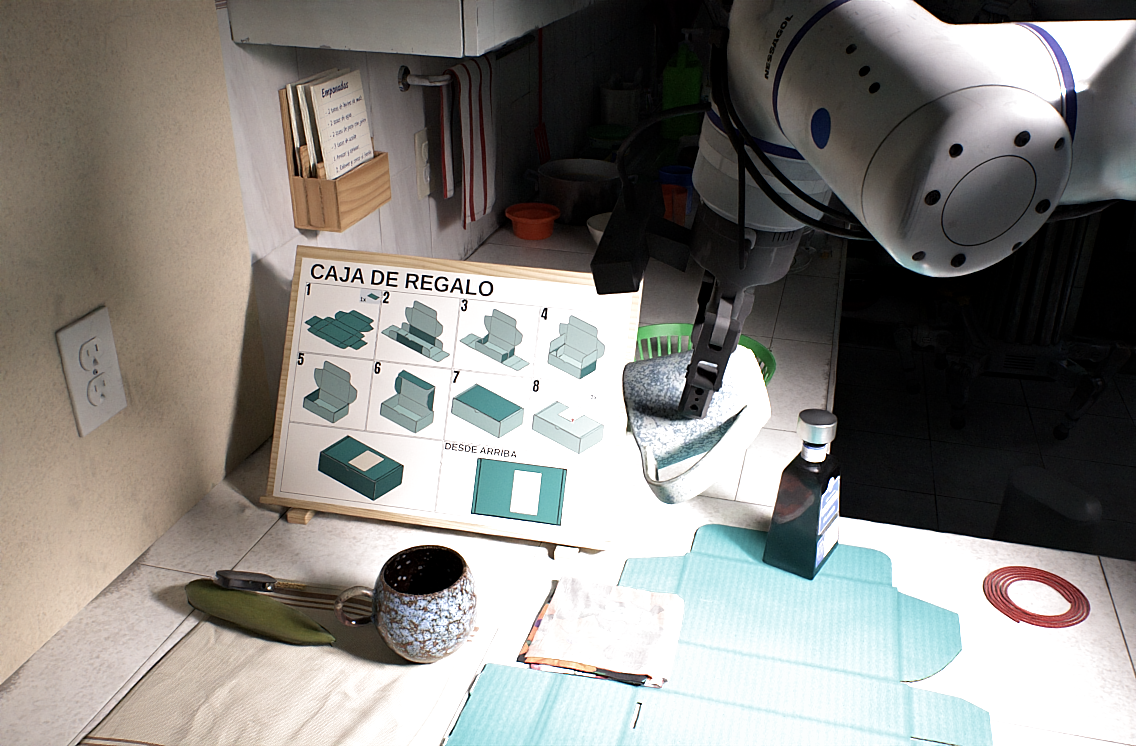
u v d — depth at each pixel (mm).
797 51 559
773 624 1049
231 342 1261
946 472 3088
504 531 1152
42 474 976
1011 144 472
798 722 930
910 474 3074
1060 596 1105
